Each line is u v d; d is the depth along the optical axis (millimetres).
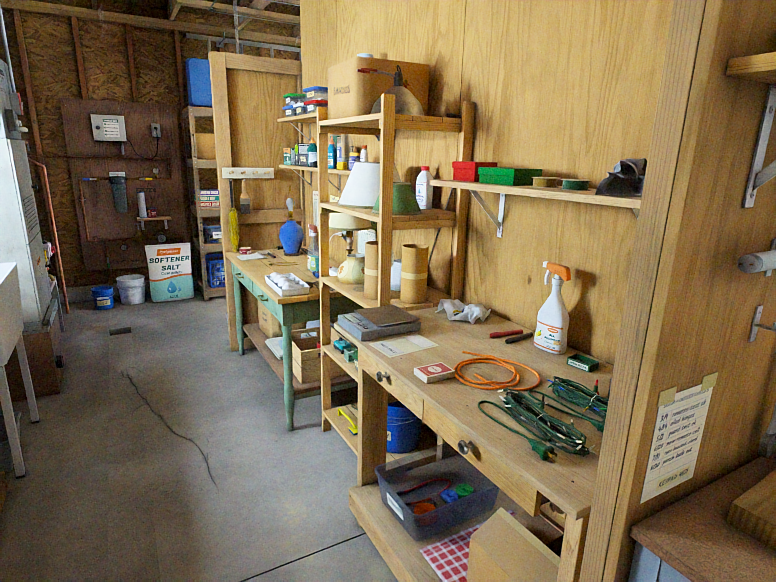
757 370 835
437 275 2169
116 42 4390
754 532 720
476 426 1079
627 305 693
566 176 1491
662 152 625
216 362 3414
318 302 2479
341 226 2424
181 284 4793
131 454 2363
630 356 698
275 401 2898
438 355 1460
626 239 1338
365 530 1785
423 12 2038
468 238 1946
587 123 1404
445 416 1151
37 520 1932
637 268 673
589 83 1384
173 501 2054
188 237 5102
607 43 1321
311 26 3103
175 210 4878
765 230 725
